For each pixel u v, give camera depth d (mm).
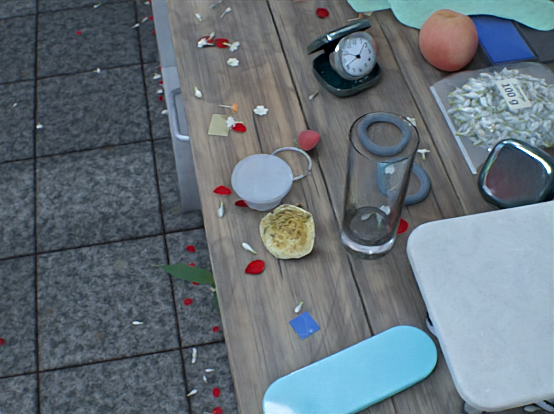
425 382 708
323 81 941
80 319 1578
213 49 1000
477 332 658
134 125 1932
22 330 1558
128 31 2167
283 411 674
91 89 2014
